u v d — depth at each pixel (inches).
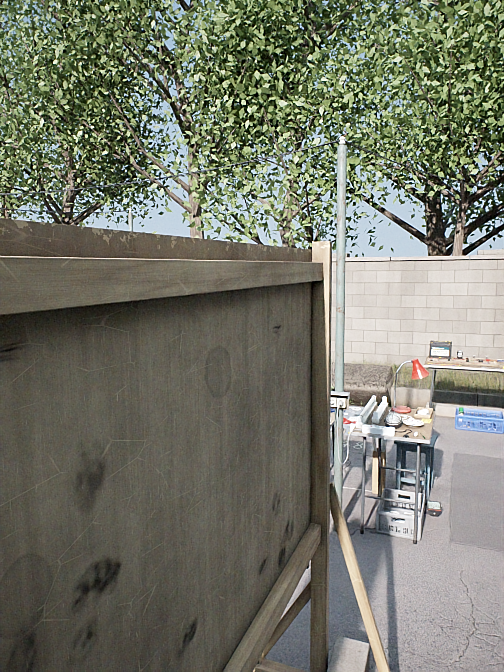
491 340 311.63
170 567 42.63
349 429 229.59
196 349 45.31
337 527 84.30
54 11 417.56
